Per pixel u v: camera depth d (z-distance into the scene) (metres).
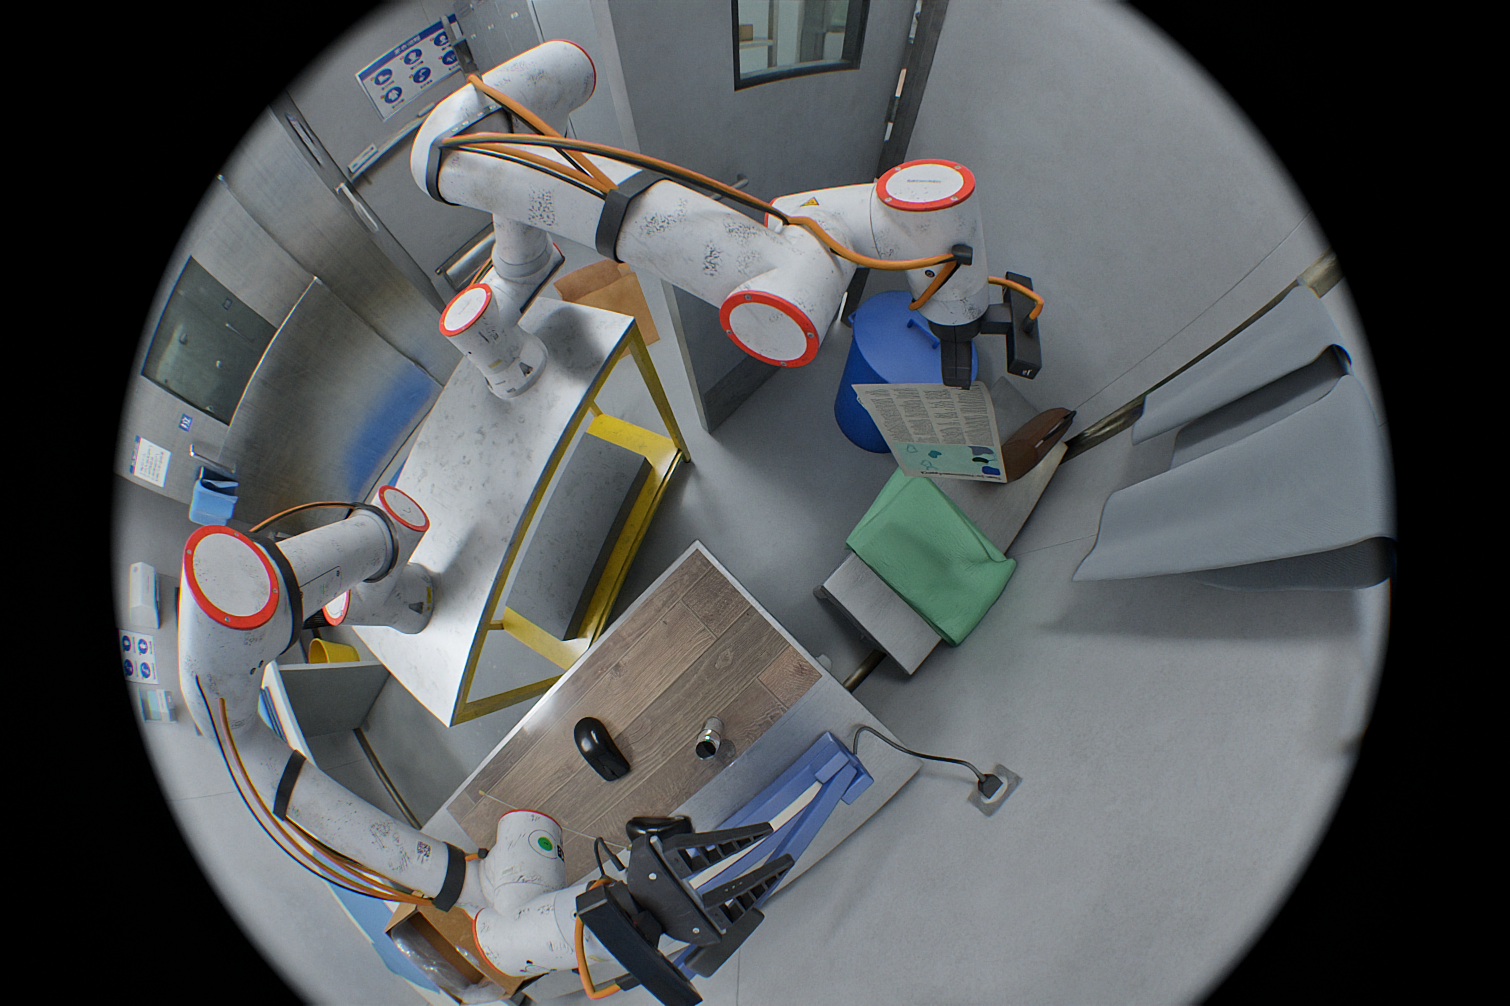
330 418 1.044
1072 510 0.873
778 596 1.438
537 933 0.179
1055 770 0.378
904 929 0.333
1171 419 0.404
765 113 0.474
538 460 0.663
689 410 1.568
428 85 0.573
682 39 0.248
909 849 0.483
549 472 0.685
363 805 0.201
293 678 0.723
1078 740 0.380
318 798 0.152
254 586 0.133
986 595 0.920
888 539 1.000
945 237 0.217
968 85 0.420
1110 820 0.236
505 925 0.179
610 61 0.243
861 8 0.262
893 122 0.664
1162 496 0.354
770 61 0.934
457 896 0.217
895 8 0.262
